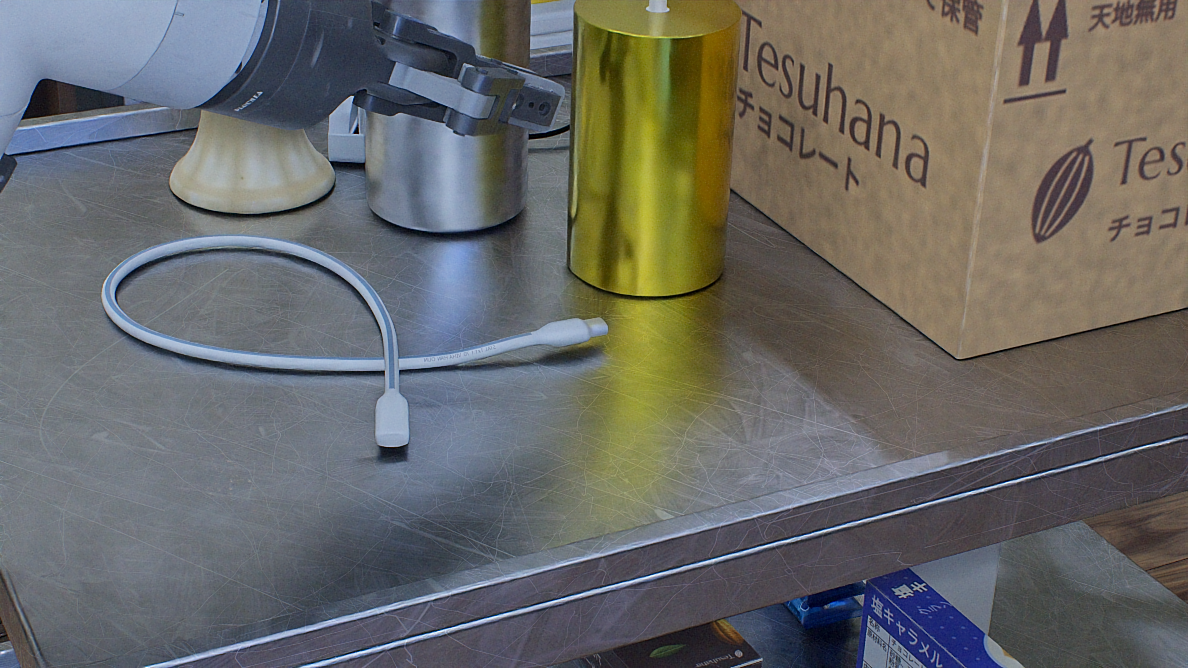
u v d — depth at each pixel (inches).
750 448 32.35
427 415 32.93
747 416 33.24
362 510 30.40
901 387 34.27
